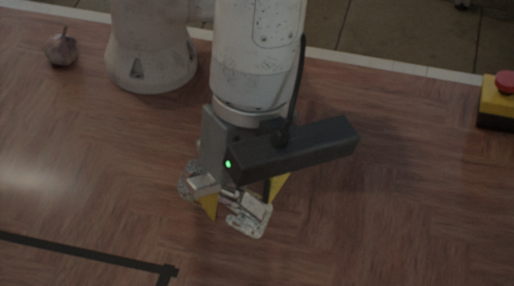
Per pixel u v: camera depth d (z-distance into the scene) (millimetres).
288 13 818
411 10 2969
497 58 2807
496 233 1322
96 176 1383
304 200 1359
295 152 840
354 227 1324
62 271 1257
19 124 1459
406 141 1451
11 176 1379
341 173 1399
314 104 1507
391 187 1381
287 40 834
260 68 840
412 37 2870
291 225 1324
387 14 2951
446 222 1334
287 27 825
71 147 1425
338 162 1415
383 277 1262
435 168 1411
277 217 1334
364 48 2825
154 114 1482
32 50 1589
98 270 1259
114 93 1515
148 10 1426
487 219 1340
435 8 2981
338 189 1376
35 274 1252
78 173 1387
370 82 1550
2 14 1660
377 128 1471
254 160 823
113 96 1510
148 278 1252
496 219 1340
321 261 1279
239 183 829
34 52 1586
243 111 873
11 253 1276
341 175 1396
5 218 1321
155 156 1415
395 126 1475
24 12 1665
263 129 871
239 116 874
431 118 1490
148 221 1323
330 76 1558
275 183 973
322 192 1371
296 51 853
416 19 2936
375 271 1269
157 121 1471
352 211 1345
